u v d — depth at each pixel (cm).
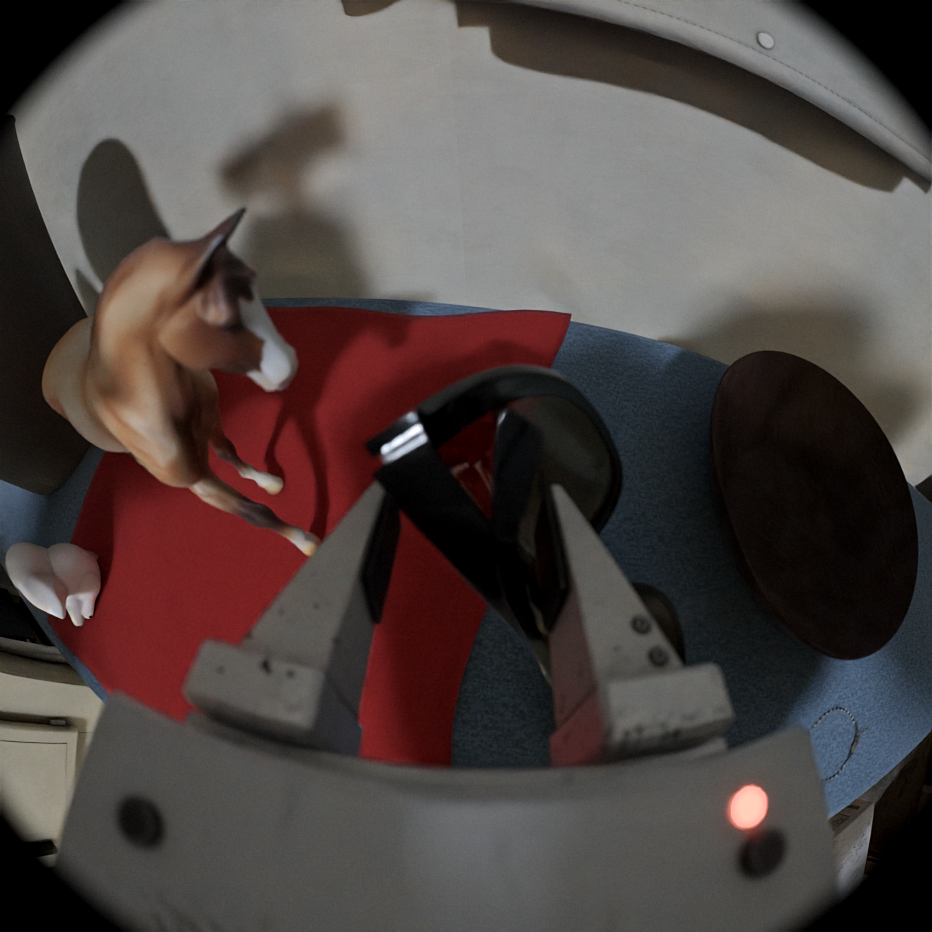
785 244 18.2
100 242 29.8
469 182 23.1
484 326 24.7
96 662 14.4
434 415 8.2
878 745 8.6
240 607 16.7
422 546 17.9
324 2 9.8
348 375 23.4
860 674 11.6
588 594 6.5
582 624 6.0
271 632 5.5
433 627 16.1
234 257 6.2
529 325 24.6
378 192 25.1
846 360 23.3
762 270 21.1
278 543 18.3
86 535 18.8
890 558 11.7
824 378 16.2
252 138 20.1
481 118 18.2
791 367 17.0
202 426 11.4
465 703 14.5
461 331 24.6
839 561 14.9
